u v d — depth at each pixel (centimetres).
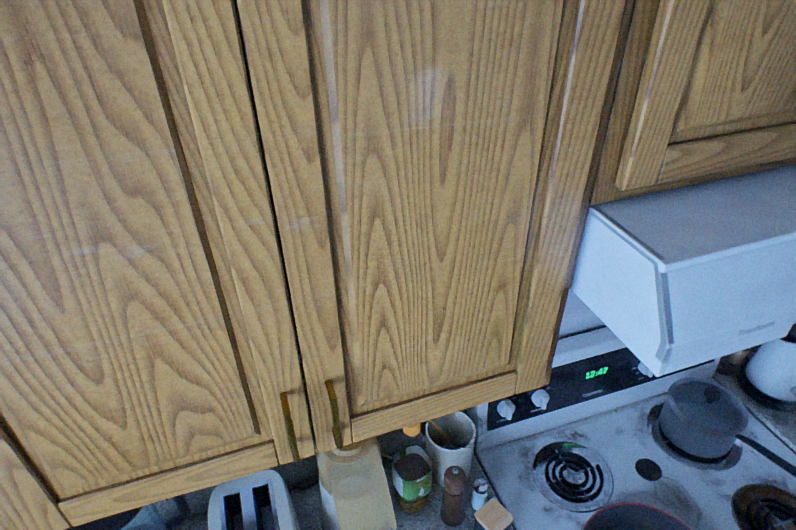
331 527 113.2
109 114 43.7
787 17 61.1
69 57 40.5
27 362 53.8
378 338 68.4
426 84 51.2
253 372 65.3
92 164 45.4
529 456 135.9
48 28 39.1
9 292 49.2
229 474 73.2
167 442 66.3
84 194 46.5
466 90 52.9
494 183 60.5
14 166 43.5
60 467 62.9
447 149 56.0
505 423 134.3
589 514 123.6
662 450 136.8
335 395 67.3
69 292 51.1
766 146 71.9
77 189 46.1
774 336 69.6
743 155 71.4
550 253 69.7
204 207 51.4
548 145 60.8
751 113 67.8
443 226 61.6
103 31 40.3
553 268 71.6
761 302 65.7
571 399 138.4
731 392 137.8
